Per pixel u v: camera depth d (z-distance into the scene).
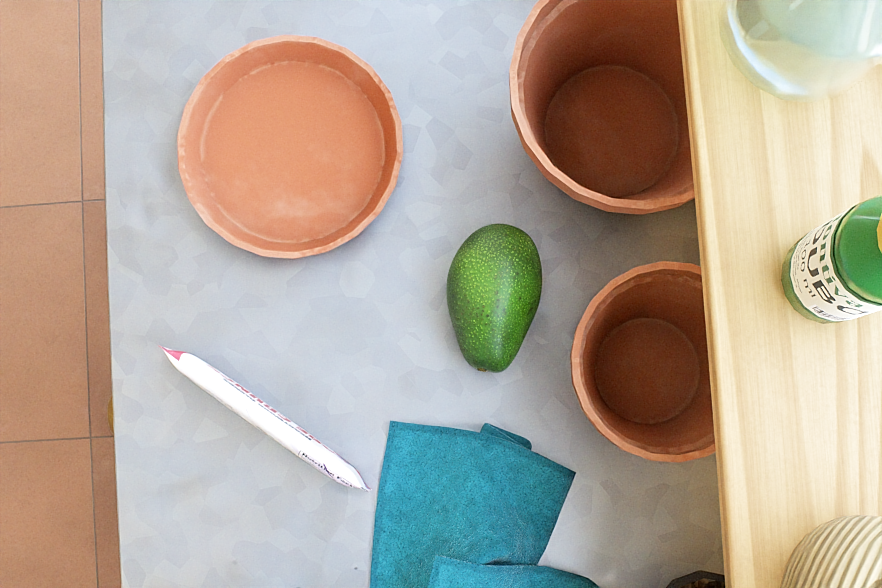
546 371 0.834
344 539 0.823
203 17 0.857
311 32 0.857
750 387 0.646
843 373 0.646
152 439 0.829
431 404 0.832
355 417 0.831
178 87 0.853
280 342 0.836
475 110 0.851
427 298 0.839
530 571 0.800
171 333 0.836
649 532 0.824
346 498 0.826
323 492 0.826
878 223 0.527
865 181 0.656
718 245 0.653
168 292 0.839
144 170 0.847
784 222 0.654
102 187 1.718
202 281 0.840
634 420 0.826
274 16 0.858
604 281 0.840
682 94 0.828
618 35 0.812
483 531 0.796
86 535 1.672
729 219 0.654
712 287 0.651
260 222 0.840
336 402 0.832
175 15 0.858
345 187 0.842
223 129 0.846
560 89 0.848
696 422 0.790
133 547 0.822
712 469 0.828
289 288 0.839
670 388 0.828
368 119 0.847
